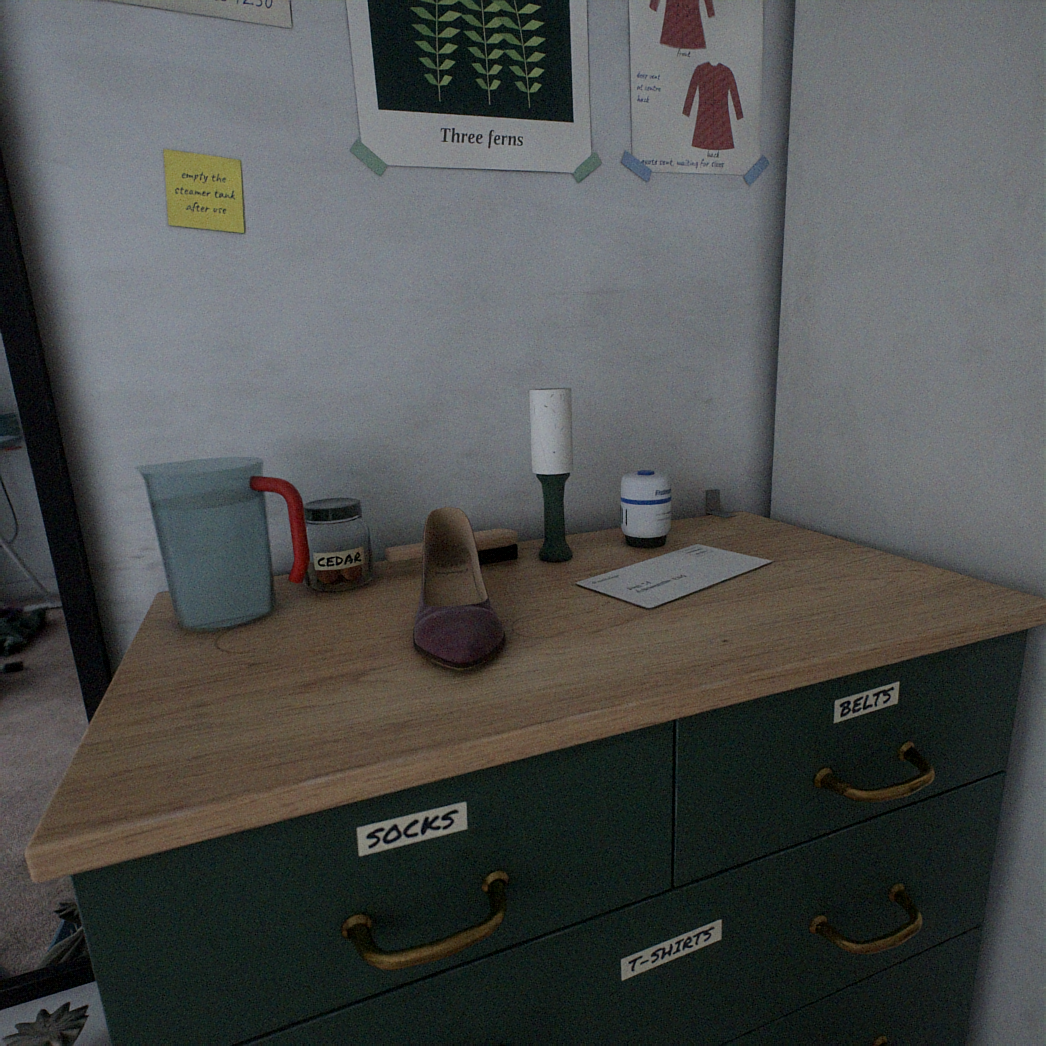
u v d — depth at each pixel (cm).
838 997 66.8
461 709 48.3
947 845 68.0
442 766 43.7
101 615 77.8
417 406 85.7
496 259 85.3
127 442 75.0
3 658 73.9
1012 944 78.1
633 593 69.9
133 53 67.8
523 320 88.3
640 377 96.3
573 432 94.4
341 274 79.2
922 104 75.7
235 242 74.6
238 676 55.1
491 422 89.7
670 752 52.0
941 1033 75.4
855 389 89.3
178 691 52.9
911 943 69.4
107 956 39.7
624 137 87.9
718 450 103.8
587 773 49.6
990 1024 82.1
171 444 76.6
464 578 68.8
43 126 66.5
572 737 46.9
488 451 90.4
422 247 81.8
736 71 91.3
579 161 86.3
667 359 97.2
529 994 52.1
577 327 91.2
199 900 41.0
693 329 97.7
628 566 79.0
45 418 69.7
